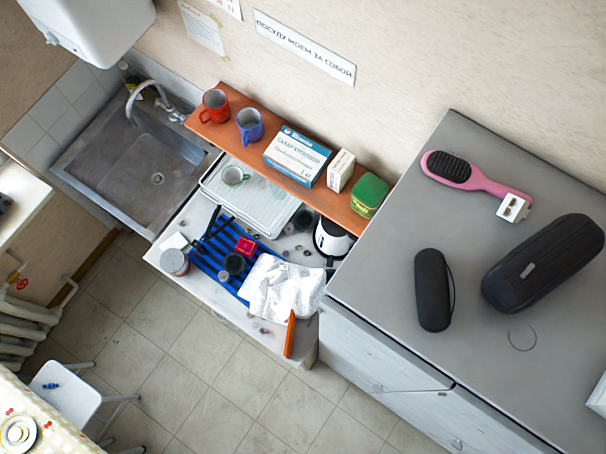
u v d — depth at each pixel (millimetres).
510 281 843
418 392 1258
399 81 1116
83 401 2208
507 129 1032
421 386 1131
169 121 2161
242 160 1611
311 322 1888
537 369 917
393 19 966
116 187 2334
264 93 1584
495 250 986
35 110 1903
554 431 885
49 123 1999
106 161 2307
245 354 2700
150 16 1479
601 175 978
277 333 1880
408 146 1324
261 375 2665
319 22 1113
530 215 1006
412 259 985
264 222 1976
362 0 974
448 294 926
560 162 1018
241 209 2027
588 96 840
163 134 2291
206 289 1937
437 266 938
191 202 2046
